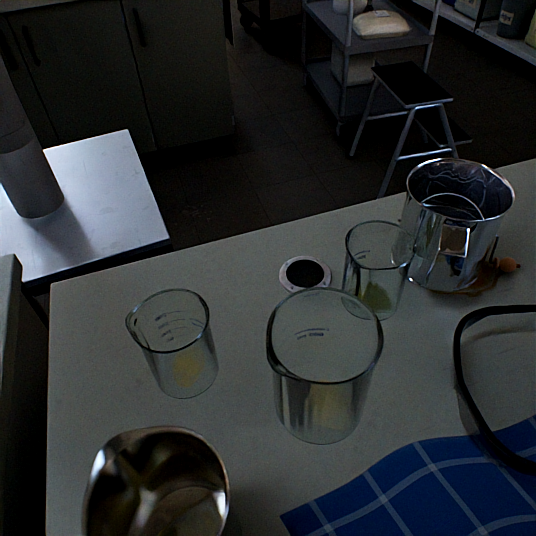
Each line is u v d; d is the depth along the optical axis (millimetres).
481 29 3045
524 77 2834
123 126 2085
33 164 775
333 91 2521
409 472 394
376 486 387
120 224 809
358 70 2474
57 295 566
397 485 387
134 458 321
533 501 372
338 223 631
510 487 380
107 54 1853
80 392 469
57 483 405
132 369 485
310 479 396
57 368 491
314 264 573
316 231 622
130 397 462
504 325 497
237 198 2129
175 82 2020
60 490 401
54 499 396
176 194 2179
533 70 2897
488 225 463
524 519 363
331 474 398
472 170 526
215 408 448
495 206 517
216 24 1905
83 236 792
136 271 588
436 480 388
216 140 2379
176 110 2112
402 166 2234
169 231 1990
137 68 1947
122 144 1005
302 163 2302
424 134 2292
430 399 441
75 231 803
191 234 1968
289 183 2189
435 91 1784
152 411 449
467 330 495
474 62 3027
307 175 2227
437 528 363
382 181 2157
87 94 1937
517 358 467
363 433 422
